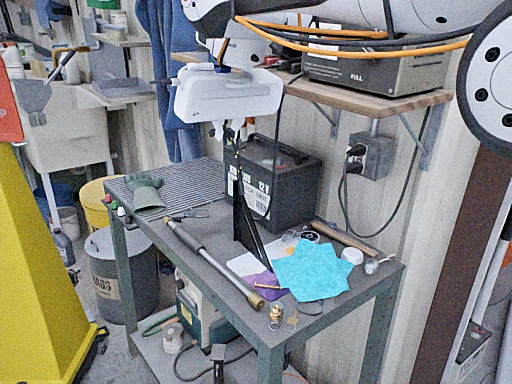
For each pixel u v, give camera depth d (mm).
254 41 606
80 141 2321
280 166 1079
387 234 1158
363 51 780
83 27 2656
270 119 1399
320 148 1277
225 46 595
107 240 1884
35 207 1399
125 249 1561
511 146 224
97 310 2056
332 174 1234
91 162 2415
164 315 1841
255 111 717
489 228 1125
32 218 1380
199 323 1569
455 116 906
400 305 1164
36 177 2827
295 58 1043
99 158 2435
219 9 450
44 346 1465
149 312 2024
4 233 1299
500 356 1815
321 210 1314
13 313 1414
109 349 1839
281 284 939
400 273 1044
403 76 742
